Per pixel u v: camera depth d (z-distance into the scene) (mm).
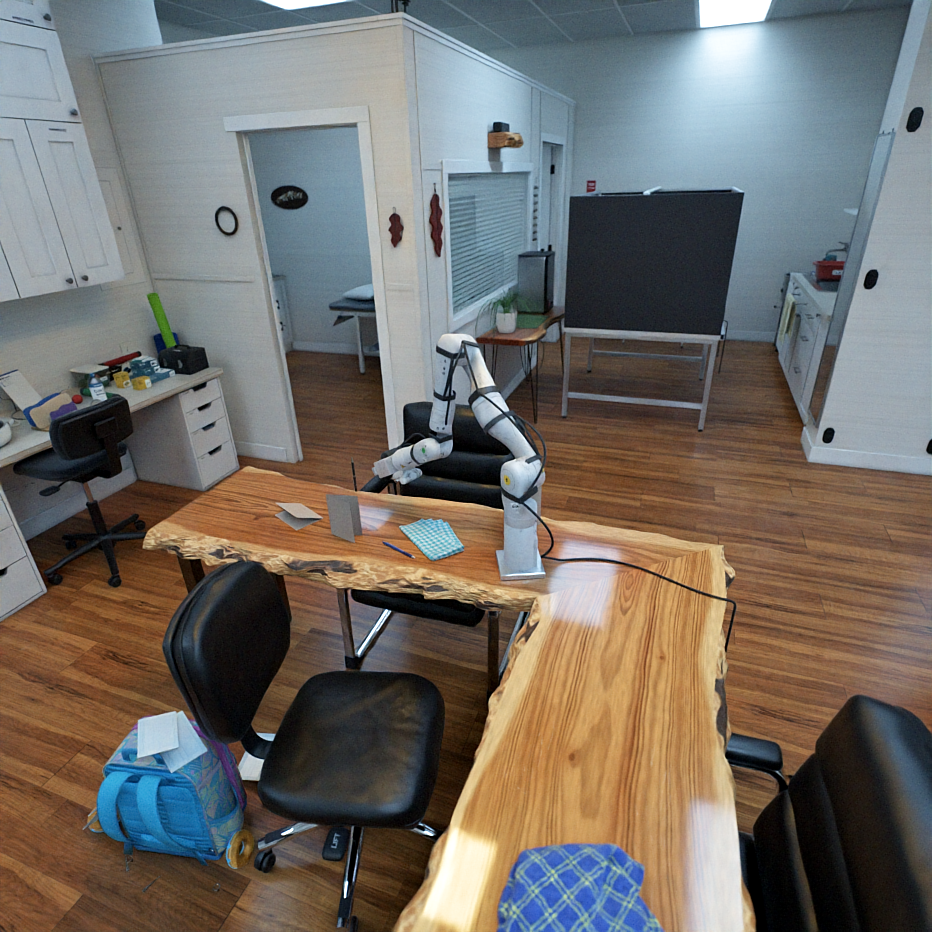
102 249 3155
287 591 2859
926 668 2304
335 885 1660
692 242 3897
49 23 2758
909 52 3051
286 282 6636
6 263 2717
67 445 2594
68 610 2781
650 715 1231
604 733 1195
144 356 3556
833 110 5605
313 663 2426
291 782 1453
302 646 2517
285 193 6153
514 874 944
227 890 1657
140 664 2452
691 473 3839
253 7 4555
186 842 1677
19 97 2687
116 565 2936
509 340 4161
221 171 3383
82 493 3628
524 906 873
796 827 1077
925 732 989
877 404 3656
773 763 1220
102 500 3754
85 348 3539
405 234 3161
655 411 4846
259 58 3030
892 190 3187
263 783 1456
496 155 4190
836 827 983
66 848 1777
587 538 1834
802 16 5396
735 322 6692
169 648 1299
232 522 1987
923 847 793
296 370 6222
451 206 5628
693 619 1490
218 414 3849
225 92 3172
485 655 2437
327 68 2933
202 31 5199
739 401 4994
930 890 750
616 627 1472
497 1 4613
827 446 3864
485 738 1193
